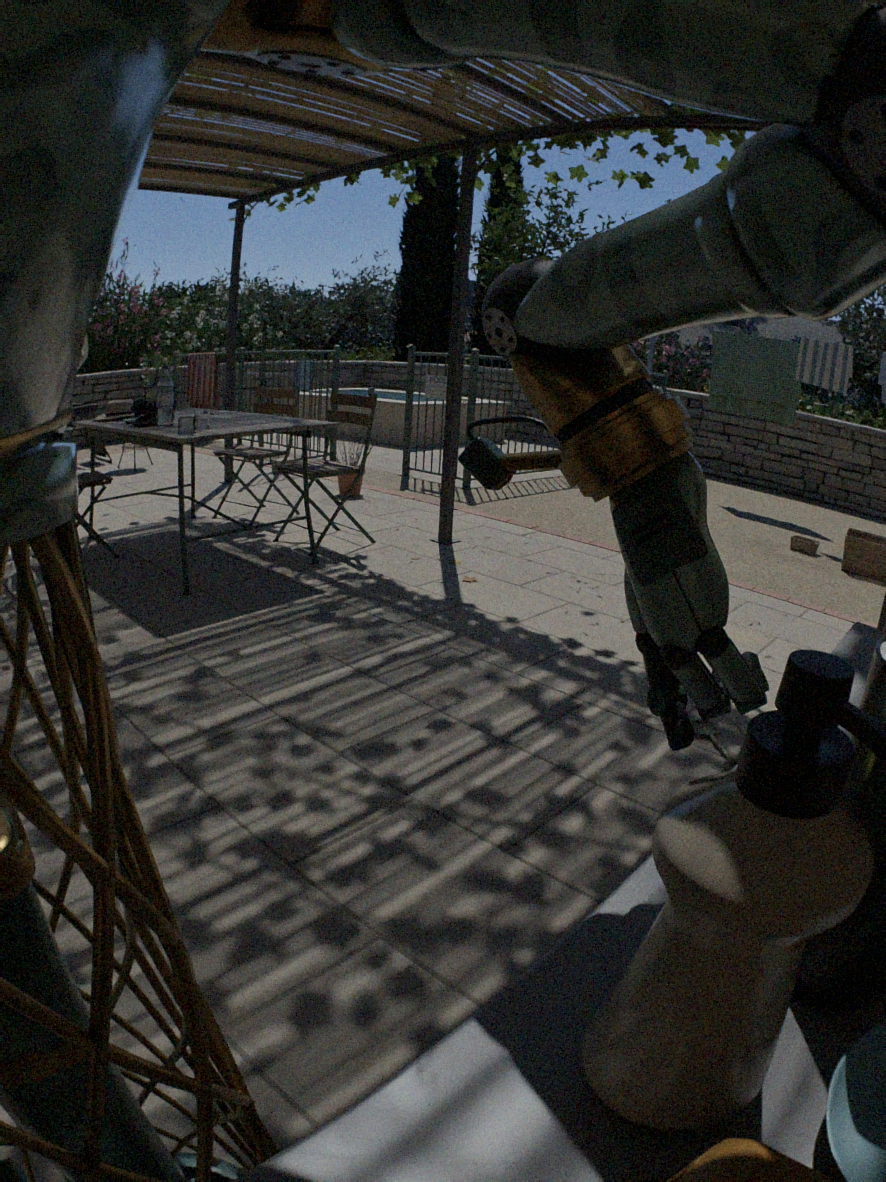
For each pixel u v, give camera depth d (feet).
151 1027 3.449
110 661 8.042
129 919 1.364
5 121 0.328
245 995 3.842
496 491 19.218
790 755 0.531
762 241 0.542
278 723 7.078
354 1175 0.591
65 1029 0.698
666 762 6.810
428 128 10.951
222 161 12.664
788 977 0.585
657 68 0.452
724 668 0.978
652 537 0.987
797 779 0.522
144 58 0.435
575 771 6.611
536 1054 0.780
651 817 5.939
